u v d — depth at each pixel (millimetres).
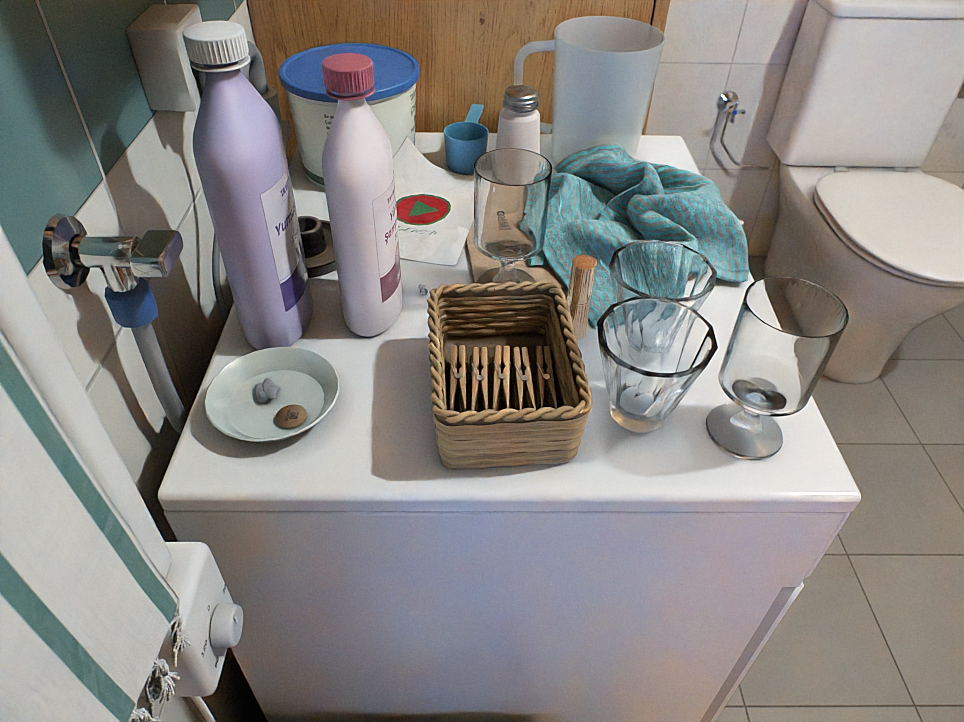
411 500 502
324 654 667
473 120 857
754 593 596
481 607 608
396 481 508
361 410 559
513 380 580
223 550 543
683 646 663
